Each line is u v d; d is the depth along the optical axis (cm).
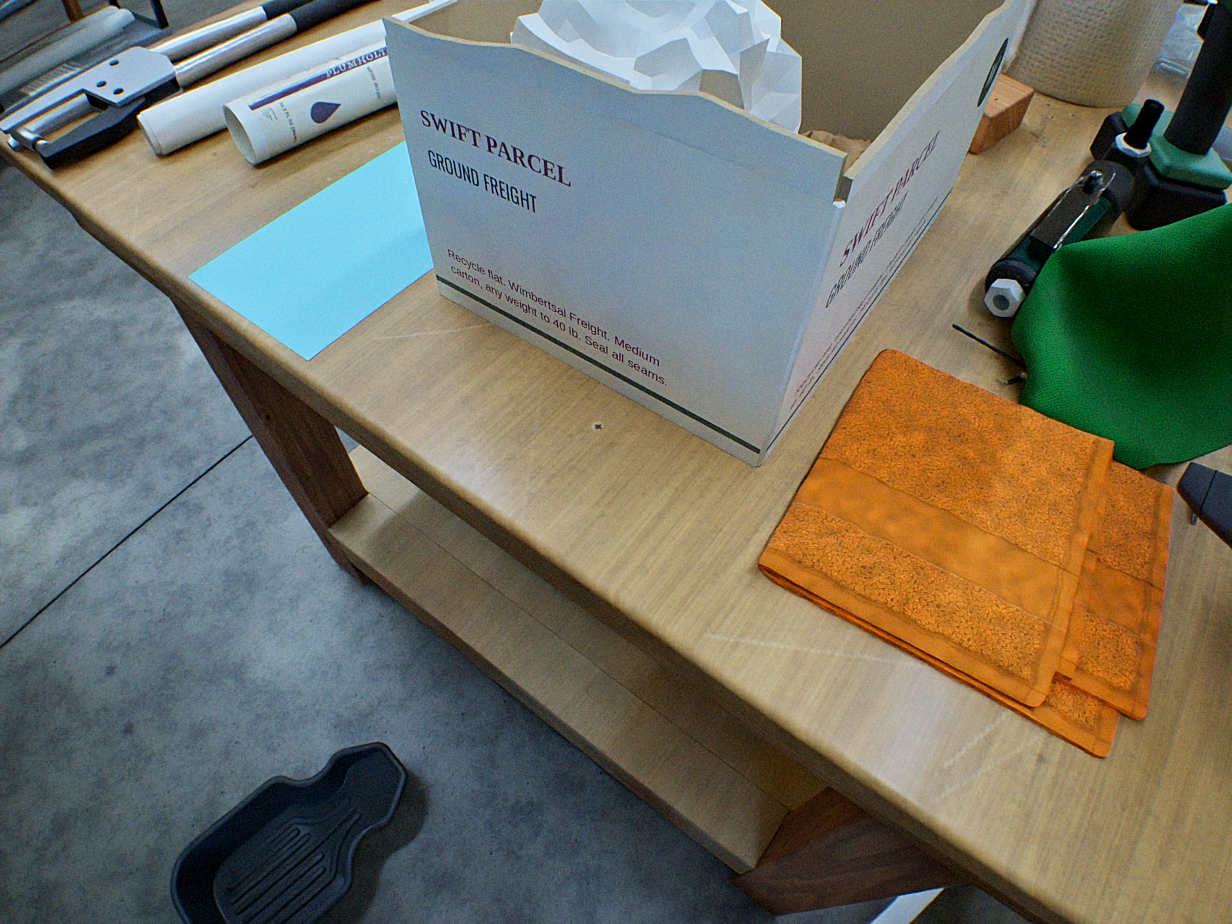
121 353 164.8
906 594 32.9
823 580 33.6
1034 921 36.0
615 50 31.4
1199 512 27.5
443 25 34.4
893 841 51.4
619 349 38.4
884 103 50.6
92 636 123.7
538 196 33.8
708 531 36.1
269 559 134.6
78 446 148.4
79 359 163.4
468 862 106.1
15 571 130.3
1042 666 31.0
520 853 107.2
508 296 41.2
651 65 30.4
